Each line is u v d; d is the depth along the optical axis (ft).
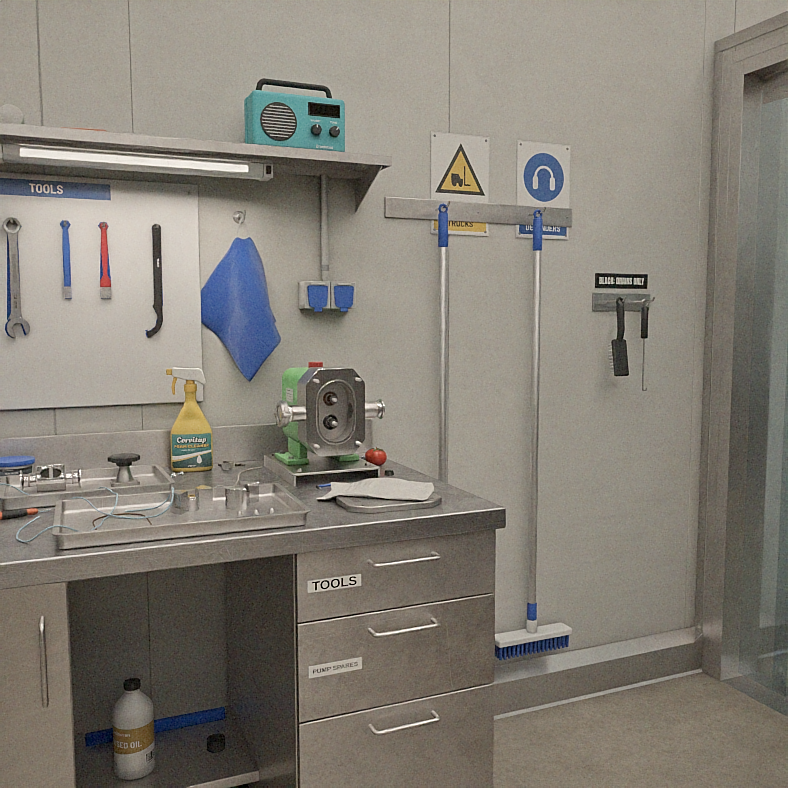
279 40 7.038
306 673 4.983
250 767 6.138
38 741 4.386
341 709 5.100
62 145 5.890
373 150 7.474
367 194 7.489
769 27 8.282
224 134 6.921
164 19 6.646
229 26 6.859
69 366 6.551
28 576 4.228
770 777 7.287
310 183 7.262
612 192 8.593
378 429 7.743
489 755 5.587
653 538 9.244
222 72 6.869
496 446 8.291
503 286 8.158
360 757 5.185
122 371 6.719
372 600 5.120
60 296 6.478
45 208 6.379
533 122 8.130
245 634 6.371
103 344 6.641
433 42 7.619
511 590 8.522
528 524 8.535
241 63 6.926
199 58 6.784
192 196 6.822
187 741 6.520
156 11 6.616
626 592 9.154
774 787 7.131
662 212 8.884
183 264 6.841
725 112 8.831
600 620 9.038
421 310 7.815
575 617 8.894
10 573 4.192
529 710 8.530
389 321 7.690
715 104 8.996
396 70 7.496
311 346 7.400
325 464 6.461
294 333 7.325
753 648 9.404
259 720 6.018
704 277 9.207
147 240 6.708
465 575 5.381
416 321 7.804
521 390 8.353
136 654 7.009
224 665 7.336
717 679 9.270
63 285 6.480
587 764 7.507
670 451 9.231
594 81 8.379
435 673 5.354
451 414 8.048
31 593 4.305
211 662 7.284
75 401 6.593
